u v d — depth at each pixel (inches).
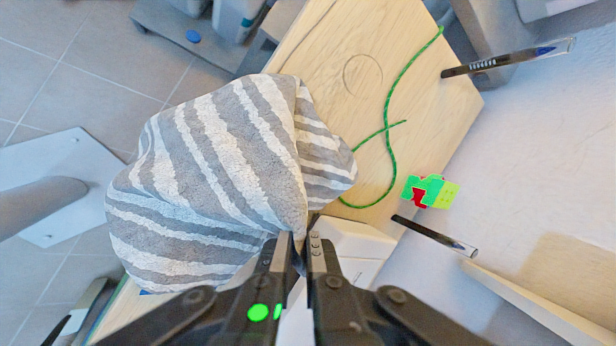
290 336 7.93
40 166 28.04
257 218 4.50
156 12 26.12
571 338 6.44
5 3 23.22
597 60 11.63
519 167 11.95
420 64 10.42
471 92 13.53
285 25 18.63
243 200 4.46
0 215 18.32
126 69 29.61
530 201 10.90
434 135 12.95
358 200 11.26
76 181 29.70
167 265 5.99
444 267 12.34
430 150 13.24
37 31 24.85
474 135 14.81
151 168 5.46
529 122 12.65
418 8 9.27
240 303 2.14
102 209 32.78
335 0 7.26
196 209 4.81
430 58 10.64
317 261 2.99
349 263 8.36
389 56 9.29
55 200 24.48
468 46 19.23
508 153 12.70
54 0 24.77
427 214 14.61
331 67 8.05
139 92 31.06
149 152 6.22
